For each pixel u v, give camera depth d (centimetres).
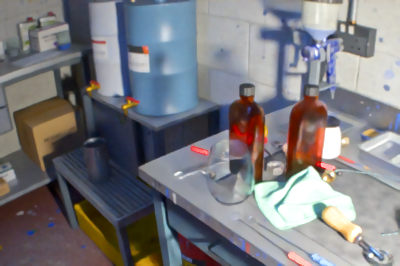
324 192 82.4
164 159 95.5
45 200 233.1
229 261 86.0
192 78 149.0
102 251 198.8
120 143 246.8
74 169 177.3
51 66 186.7
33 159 229.7
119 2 142.4
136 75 141.4
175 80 143.1
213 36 146.5
